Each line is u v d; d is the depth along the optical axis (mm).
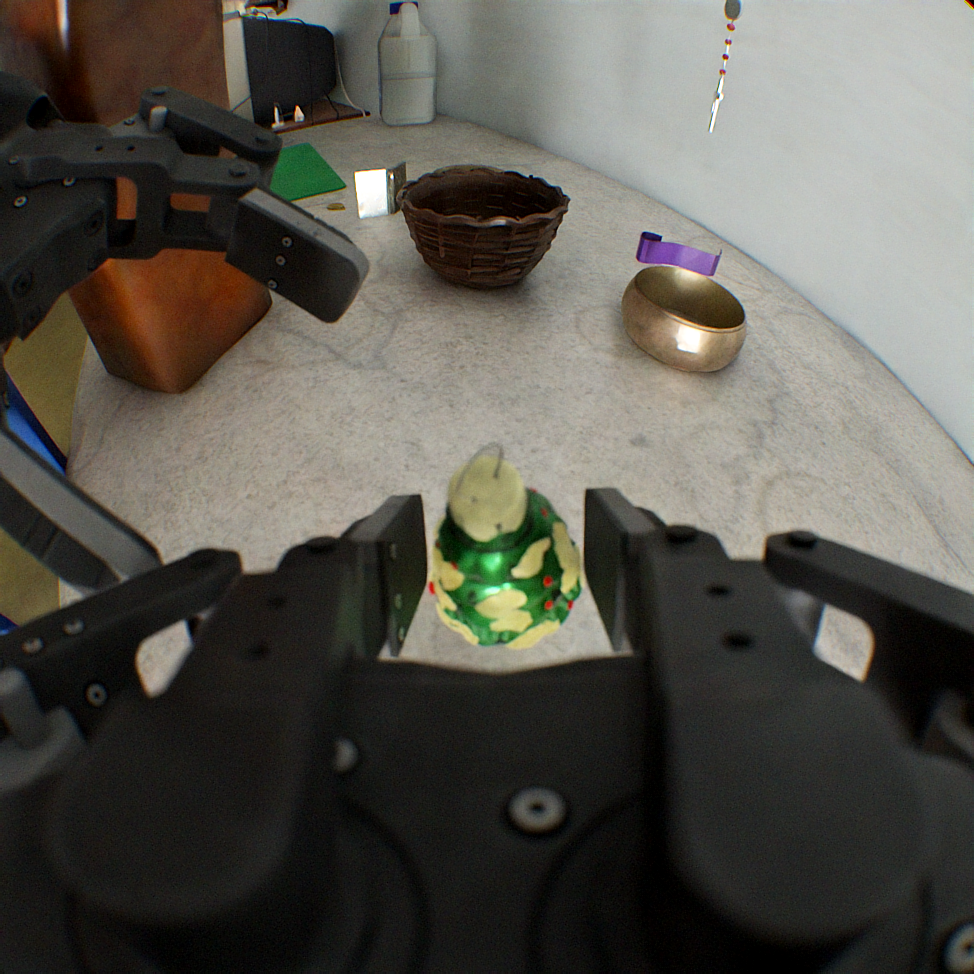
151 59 100
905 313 248
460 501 75
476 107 608
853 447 216
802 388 242
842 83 185
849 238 265
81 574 56
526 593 91
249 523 175
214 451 196
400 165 323
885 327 271
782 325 283
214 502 180
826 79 195
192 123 89
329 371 228
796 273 329
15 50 53
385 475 191
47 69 66
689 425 216
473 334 248
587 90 417
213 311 214
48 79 70
